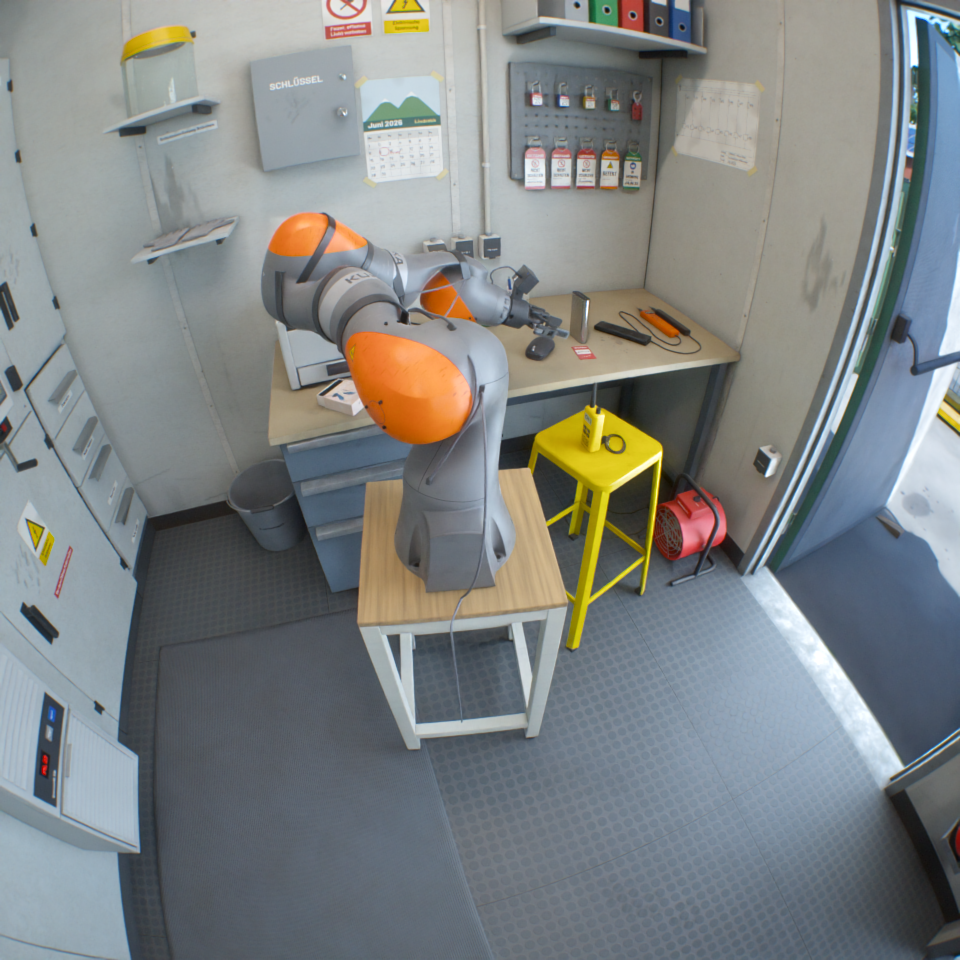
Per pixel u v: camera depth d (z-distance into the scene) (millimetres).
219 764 1252
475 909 963
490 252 1642
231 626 1650
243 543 1958
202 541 1968
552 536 1943
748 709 1332
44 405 1198
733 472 1699
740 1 872
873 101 683
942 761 792
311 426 1252
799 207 1082
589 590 1404
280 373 1482
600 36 1108
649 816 1126
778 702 1331
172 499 1947
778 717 1292
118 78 918
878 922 658
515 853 1083
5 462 963
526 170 1504
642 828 1102
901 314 1002
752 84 1029
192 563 1875
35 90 792
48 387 1229
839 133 838
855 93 721
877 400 1224
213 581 1805
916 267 912
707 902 901
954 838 580
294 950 845
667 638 1566
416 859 1073
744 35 945
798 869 904
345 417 1275
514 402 2097
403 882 1022
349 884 1011
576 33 1099
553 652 985
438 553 824
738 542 1737
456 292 1082
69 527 1259
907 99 620
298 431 1238
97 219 1184
